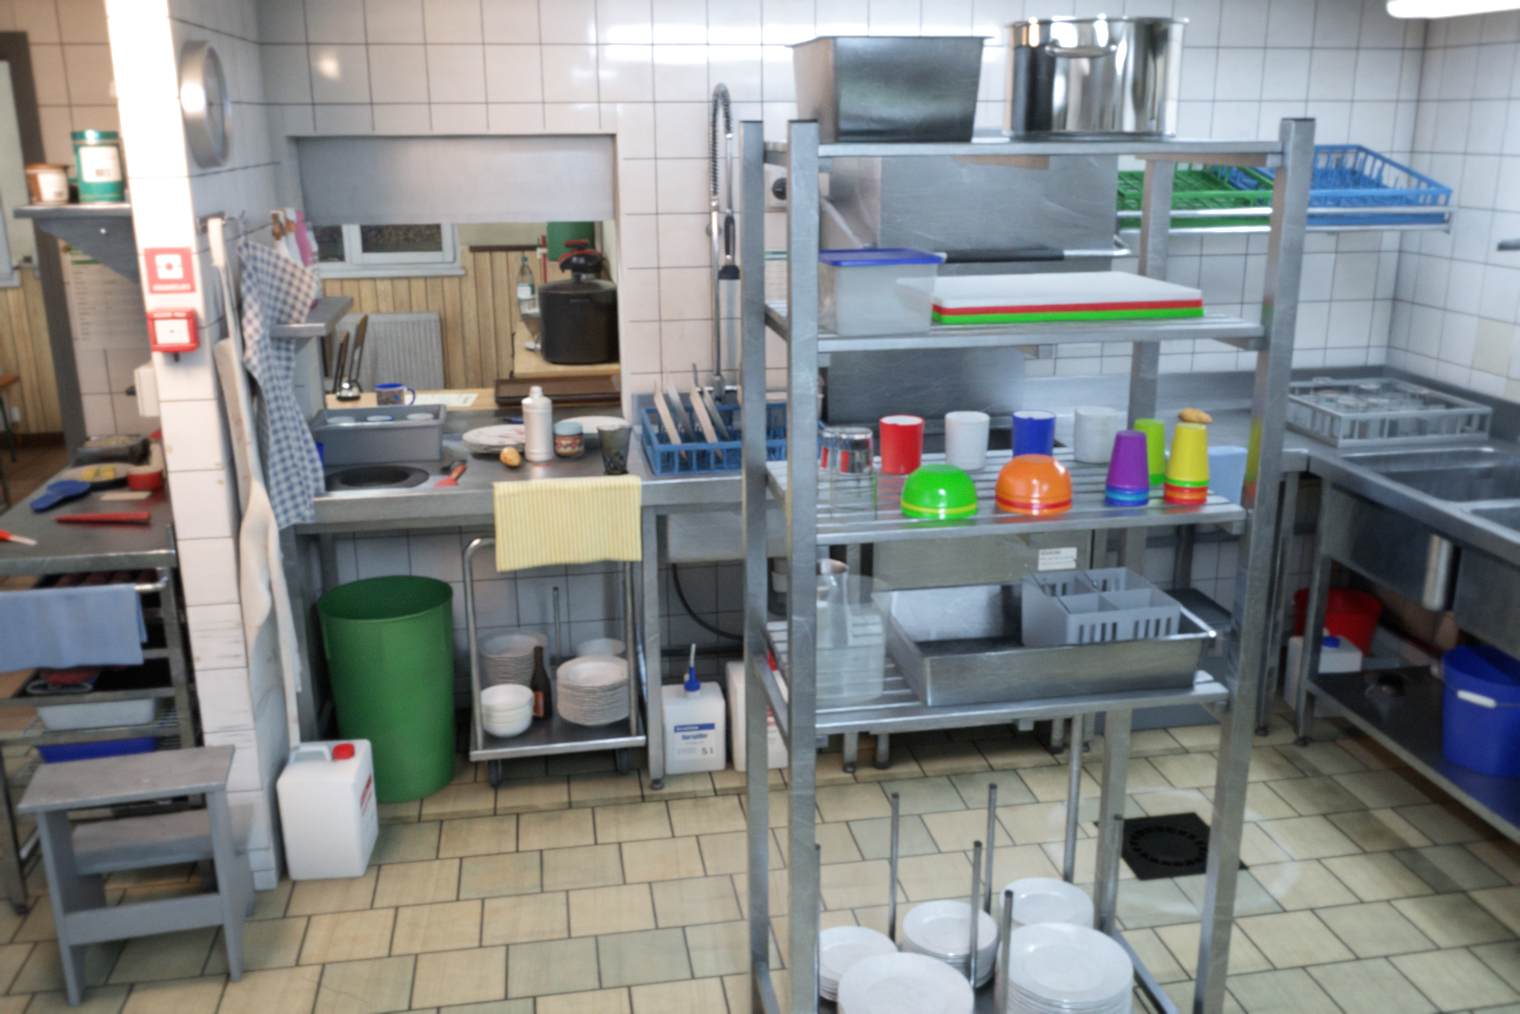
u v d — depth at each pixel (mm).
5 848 3145
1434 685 3914
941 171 3409
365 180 4035
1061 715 3925
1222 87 4189
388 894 3283
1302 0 4157
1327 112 4272
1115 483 2185
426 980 2952
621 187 3956
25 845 3272
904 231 3435
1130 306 2160
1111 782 2767
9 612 2936
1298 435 4058
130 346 3839
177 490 3000
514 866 3404
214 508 3024
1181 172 4203
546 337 5399
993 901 3239
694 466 3574
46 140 3656
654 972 2976
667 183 3976
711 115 3944
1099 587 2459
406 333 7951
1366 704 3791
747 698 2573
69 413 3852
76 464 3795
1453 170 4166
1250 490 2149
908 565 3708
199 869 3244
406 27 3735
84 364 3832
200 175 2942
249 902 3172
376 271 7932
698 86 3915
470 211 4138
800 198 1878
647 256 4025
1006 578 3771
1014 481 2147
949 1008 2441
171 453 2975
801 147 1859
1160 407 4355
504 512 3439
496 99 3829
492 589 4227
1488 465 3875
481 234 7965
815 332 1935
